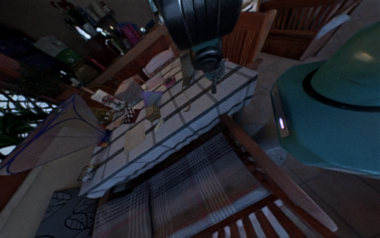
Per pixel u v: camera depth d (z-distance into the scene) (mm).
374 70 132
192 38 100
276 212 329
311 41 1037
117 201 592
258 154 400
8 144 760
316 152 165
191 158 684
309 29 1037
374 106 162
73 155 998
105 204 570
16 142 788
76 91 1212
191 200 541
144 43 1290
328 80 178
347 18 975
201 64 166
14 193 662
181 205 555
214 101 472
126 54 1292
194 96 560
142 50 1336
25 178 725
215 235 390
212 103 471
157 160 694
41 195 720
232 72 522
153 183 706
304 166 719
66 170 898
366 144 146
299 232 249
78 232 693
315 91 208
